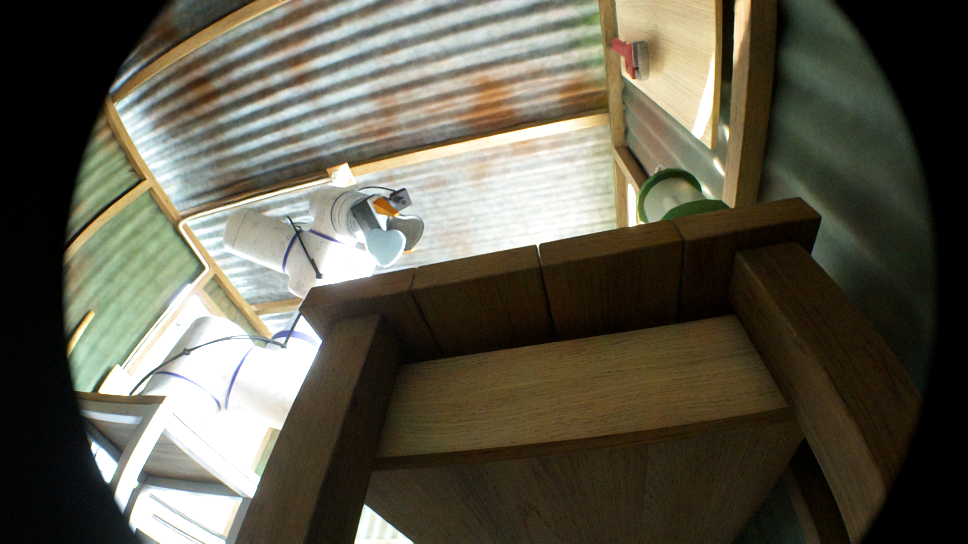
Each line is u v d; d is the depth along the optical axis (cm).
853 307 29.6
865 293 38.1
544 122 151.0
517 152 165.3
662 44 70.2
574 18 130.8
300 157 174.3
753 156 53.4
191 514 261.7
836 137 37.6
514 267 41.3
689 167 85.7
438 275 43.6
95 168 146.0
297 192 187.6
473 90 150.0
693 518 45.6
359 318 45.1
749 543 78.7
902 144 29.0
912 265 30.1
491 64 143.2
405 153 163.4
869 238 35.5
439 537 50.3
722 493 40.5
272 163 177.8
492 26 133.8
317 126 165.3
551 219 186.2
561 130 149.6
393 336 46.9
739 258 38.0
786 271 34.7
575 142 159.9
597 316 45.0
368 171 168.3
